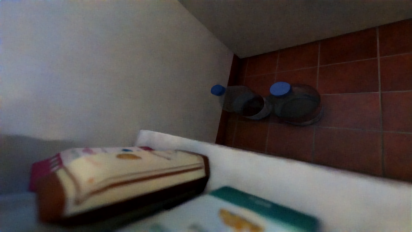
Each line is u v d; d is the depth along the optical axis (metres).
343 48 0.654
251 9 0.596
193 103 0.686
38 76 0.318
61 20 0.343
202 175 0.249
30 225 0.224
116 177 0.155
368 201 0.144
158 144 0.392
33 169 0.250
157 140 0.400
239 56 0.982
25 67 0.304
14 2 0.291
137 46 0.479
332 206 0.158
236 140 0.839
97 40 0.397
